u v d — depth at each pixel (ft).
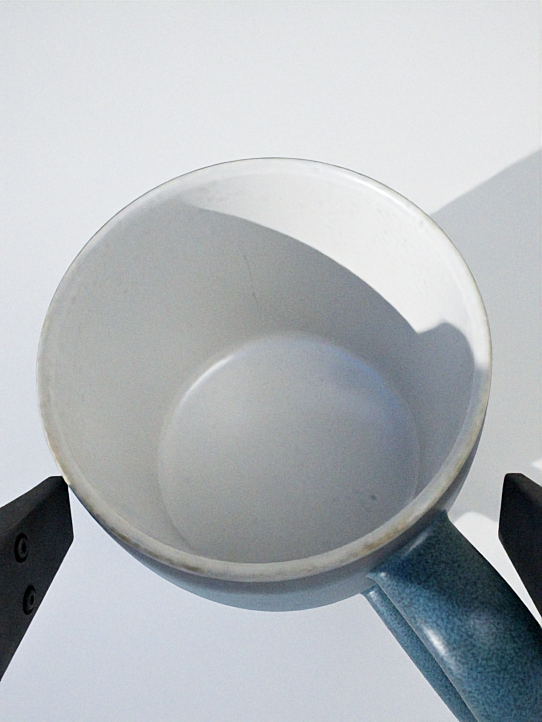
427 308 0.455
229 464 0.625
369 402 0.636
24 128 0.873
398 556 0.344
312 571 0.310
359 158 0.799
